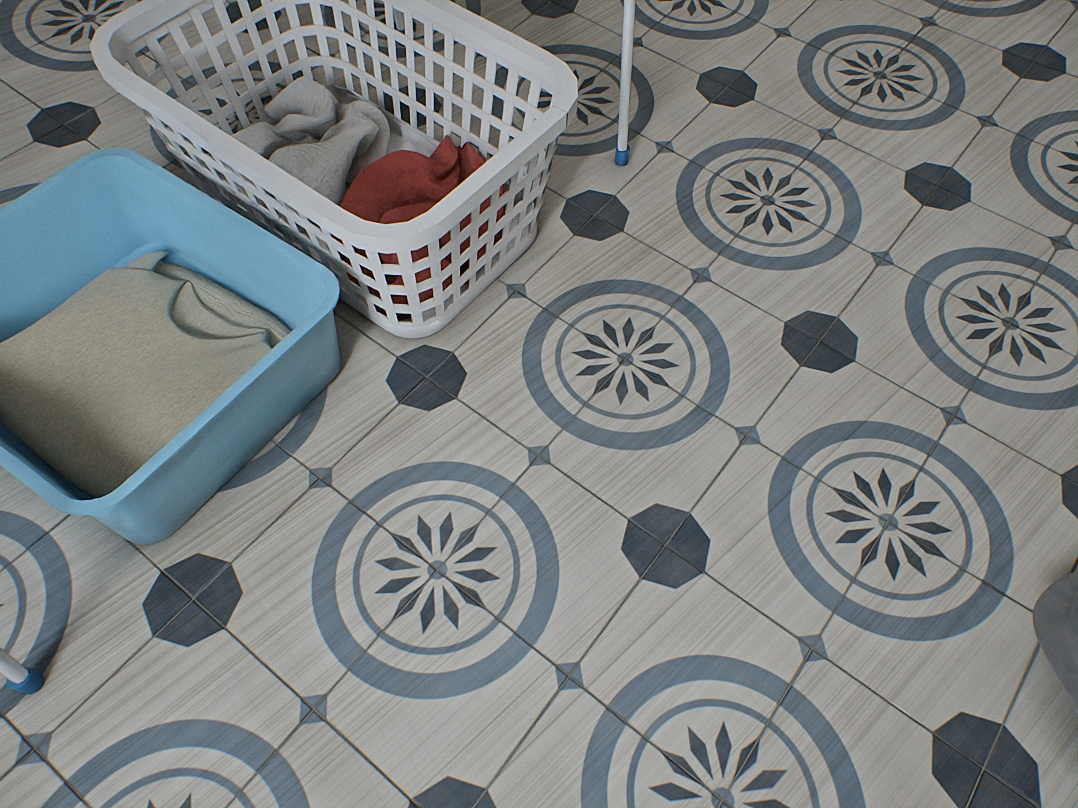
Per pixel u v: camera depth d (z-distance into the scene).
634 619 0.950
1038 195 1.333
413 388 1.112
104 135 1.356
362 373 1.122
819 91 1.460
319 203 0.932
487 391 1.112
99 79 1.428
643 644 0.935
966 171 1.359
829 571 0.987
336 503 1.018
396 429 1.077
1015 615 0.965
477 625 0.942
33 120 1.368
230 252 1.114
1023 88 1.472
